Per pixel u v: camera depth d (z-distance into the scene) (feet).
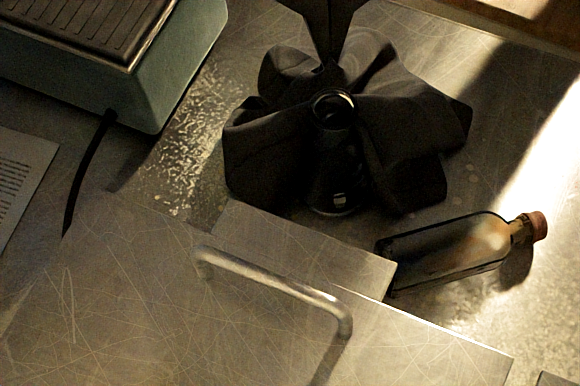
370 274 1.007
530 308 1.590
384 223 1.674
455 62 1.810
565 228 1.648
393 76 1.744
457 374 0.953
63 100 1.760
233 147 1.626
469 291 1.610
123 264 1.028
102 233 1.046
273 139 1.529
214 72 1.834
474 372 0.953
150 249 1.034
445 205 1.682
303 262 1.018
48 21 1.466
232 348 0.980
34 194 1.743
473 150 1.726
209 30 1.744
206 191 1.724
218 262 0.909
